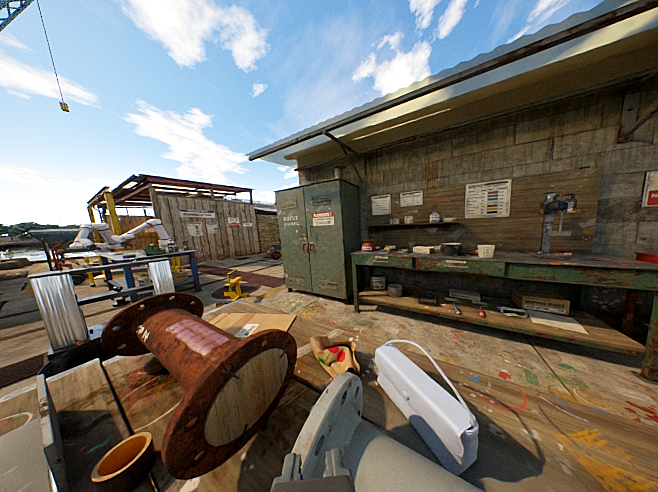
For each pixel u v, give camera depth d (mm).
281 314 708
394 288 1767
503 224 1574
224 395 242
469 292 1716
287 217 2259
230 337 368
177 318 446
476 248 1578
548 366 1081
